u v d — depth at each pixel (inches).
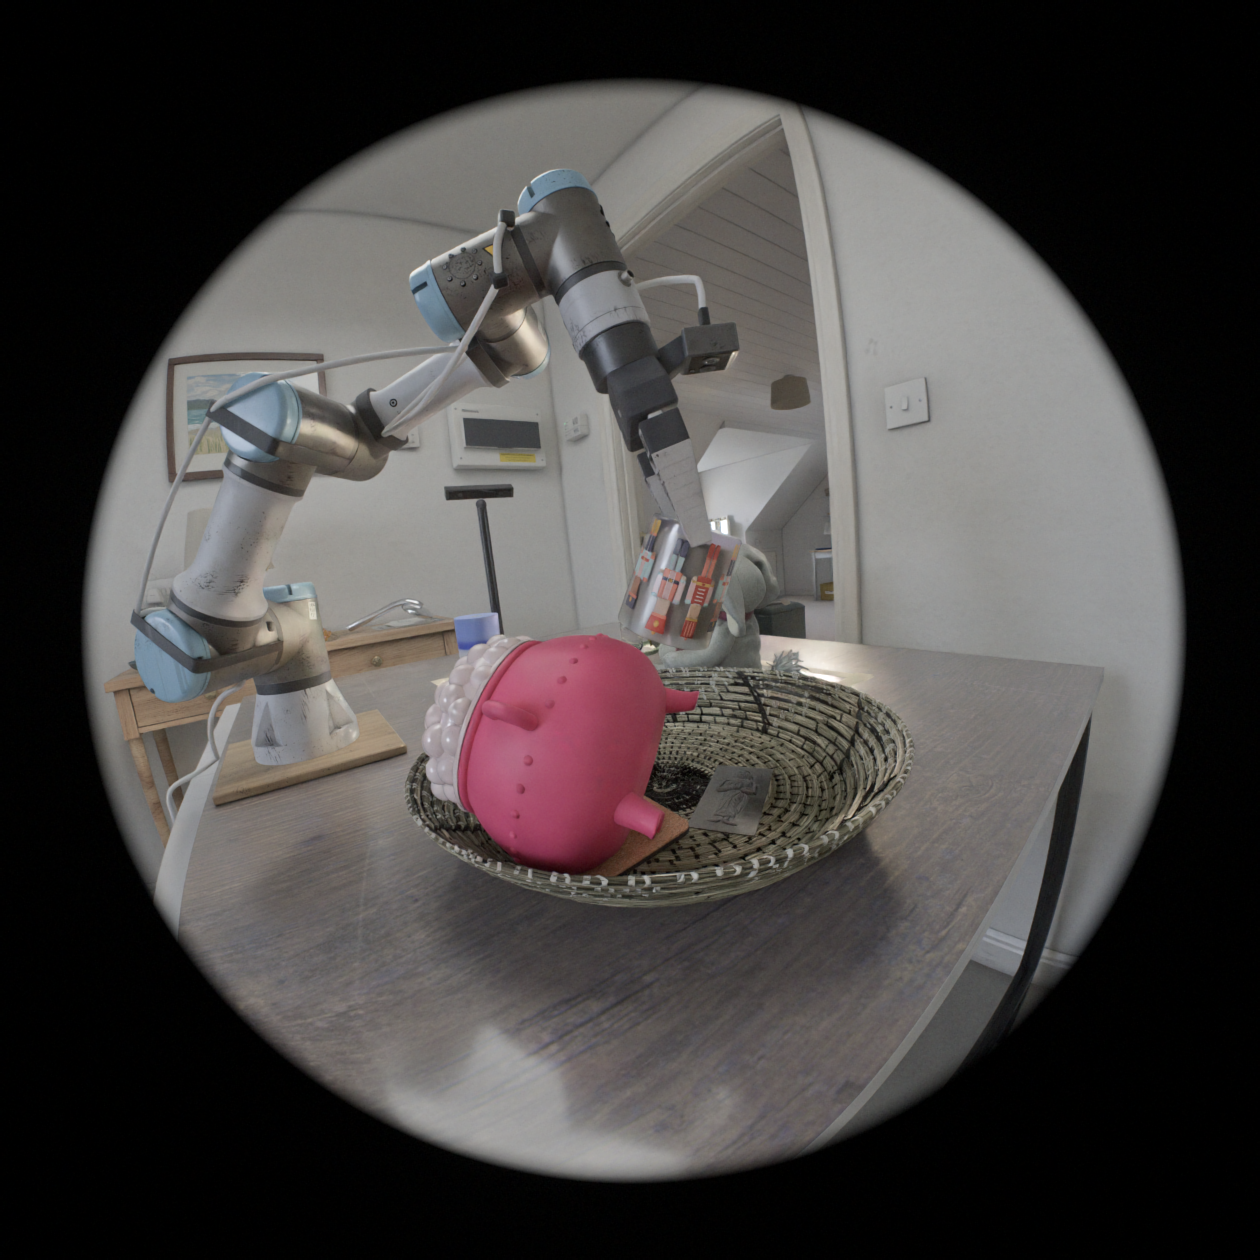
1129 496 24.78
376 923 10.80
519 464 72.53
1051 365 26.84
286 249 52.39
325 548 60.13
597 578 76.13
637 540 69.22
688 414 188.61
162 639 14.99
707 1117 6.01
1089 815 29.11
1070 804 23.95
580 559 79.37
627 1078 6.82
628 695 10.07
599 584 75.96
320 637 22.28
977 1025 29.94
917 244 31.55
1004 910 34.70
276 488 15.32
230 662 16.71
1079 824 29.72
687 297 98.14
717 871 8.46
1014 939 33.81
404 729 25.63
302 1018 7.84
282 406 13.78
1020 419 29.31
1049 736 16.53
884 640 40.58
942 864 10.93
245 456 14.15
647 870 11.78
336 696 22.70
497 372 17.90
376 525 63.71
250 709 32.68
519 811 9.32
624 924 10.42
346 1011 8.16
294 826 15.66
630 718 9.90
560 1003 8.41
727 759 17.74
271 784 18.60
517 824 9.43
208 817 16.33
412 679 38.04
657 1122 6.01
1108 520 26.18
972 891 9.83
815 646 35.77
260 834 15.12
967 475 32.94
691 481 12.90
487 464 69.60
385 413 18.08
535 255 13.03
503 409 70.31
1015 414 29.50
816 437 241.75
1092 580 27.61
